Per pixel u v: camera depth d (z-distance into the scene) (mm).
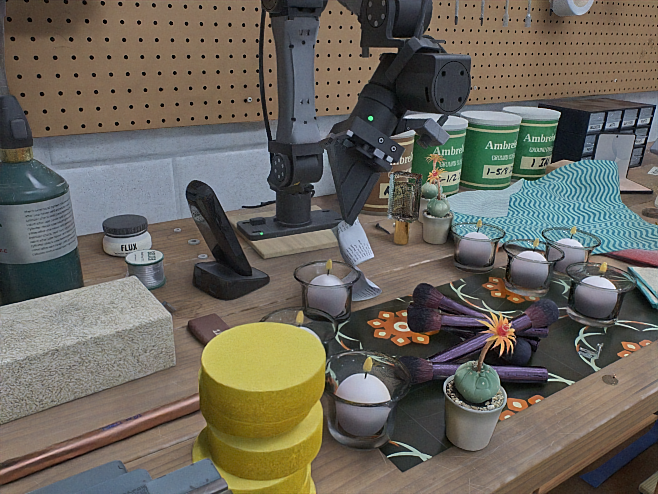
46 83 817
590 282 702
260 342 370
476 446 488
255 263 849
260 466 351
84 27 820
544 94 1460
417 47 588
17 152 623
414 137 1133
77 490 348
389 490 448
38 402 516
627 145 1341
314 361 352
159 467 463
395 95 654
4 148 615
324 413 533
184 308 713
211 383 335
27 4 772
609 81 1602
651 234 968
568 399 565
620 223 1023
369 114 655
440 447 494
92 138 898
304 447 361
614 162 1229
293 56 834
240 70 975
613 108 1378
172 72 912
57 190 642
